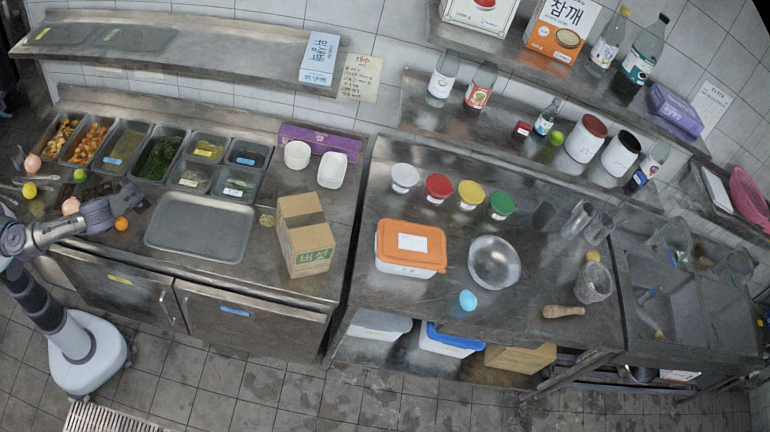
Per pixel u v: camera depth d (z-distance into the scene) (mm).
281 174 1687
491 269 1558
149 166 1687
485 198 1760
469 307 1411
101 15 1415
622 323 1522
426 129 1312
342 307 2124
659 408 2128
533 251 1637
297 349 1831
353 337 2043
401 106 1359
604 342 1434
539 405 2122
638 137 1397
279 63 1314
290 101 1684
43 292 1346
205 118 1803
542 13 1000
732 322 1778
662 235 1752
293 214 1378
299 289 1426
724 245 1667
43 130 1689
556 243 1679
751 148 1174
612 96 1059
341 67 1340
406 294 1462
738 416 2071
